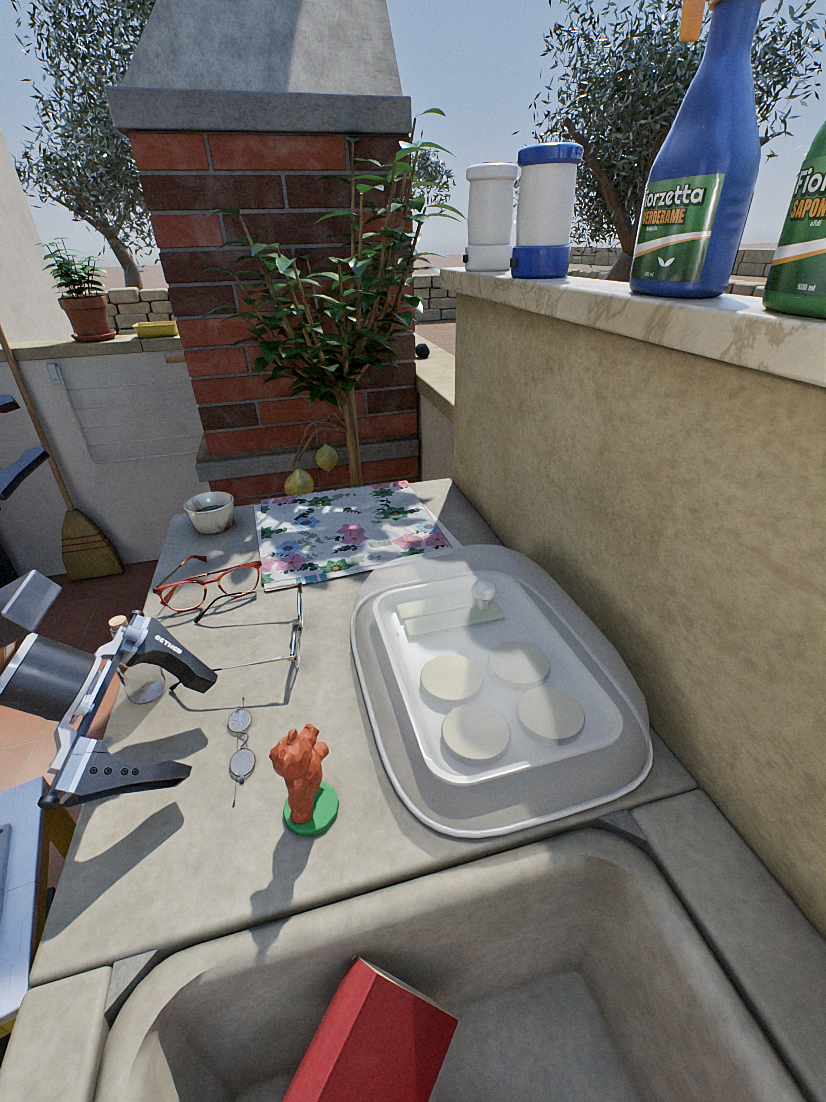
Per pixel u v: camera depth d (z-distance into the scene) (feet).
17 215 9.661
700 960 1.102
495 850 1.327
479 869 1.271
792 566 1.071
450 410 3.636
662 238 1.210
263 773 1.511
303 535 2.687
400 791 1.431
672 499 1.384
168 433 6.955
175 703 1.749
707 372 1.205
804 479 1.016
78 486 7.002
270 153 3.377
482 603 1.672
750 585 1.182
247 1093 1.325
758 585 1.160
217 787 1.476
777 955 1.103
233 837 1.351
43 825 2.756
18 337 8.948
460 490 3.178
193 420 6.953
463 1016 1.450
